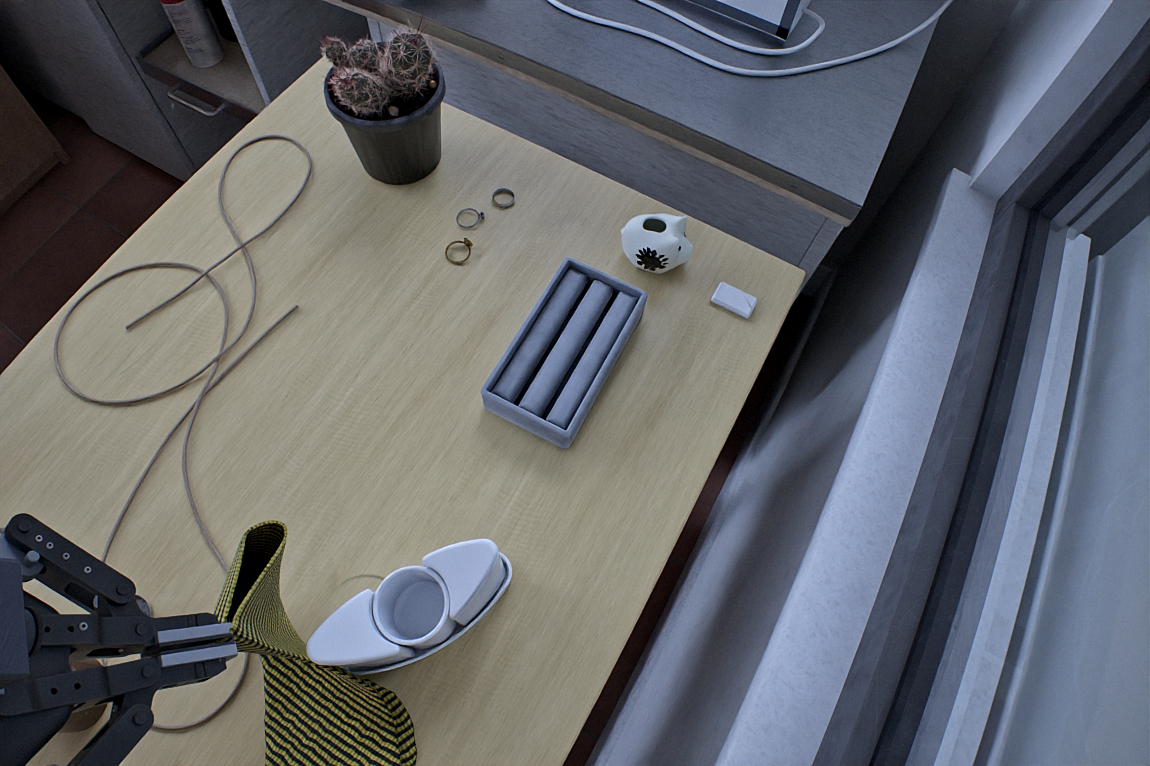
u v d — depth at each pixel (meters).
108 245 1.437
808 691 0.423
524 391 0.490
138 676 0.244
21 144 1.387
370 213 0.565
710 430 0.492
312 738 0.383
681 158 0.651
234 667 0.403
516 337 0.485
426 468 0.468
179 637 0.267
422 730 0.395
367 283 0.534
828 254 1.348
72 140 1.578
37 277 1.392
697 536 1.214
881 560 0.463
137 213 1.480
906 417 0.514
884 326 0.706
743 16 0.636
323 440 0.474
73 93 1.351
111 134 1.437
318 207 0.566
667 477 0.474
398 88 0.512
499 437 0.481
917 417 0.515
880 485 0.488
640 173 0.698
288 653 0.334
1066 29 0.521
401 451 0.473
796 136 0.576
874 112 0.597
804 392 0.998
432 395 0.493
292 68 0.983
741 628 0.635
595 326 0.517
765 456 1.044
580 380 0.477
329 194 0.573
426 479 0.465
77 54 1.162
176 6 0.980
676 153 0.649
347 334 0.513
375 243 0.552
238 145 0.595
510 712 0.402
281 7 0.901
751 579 0.704
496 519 0.455
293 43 0.958
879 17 0.666
